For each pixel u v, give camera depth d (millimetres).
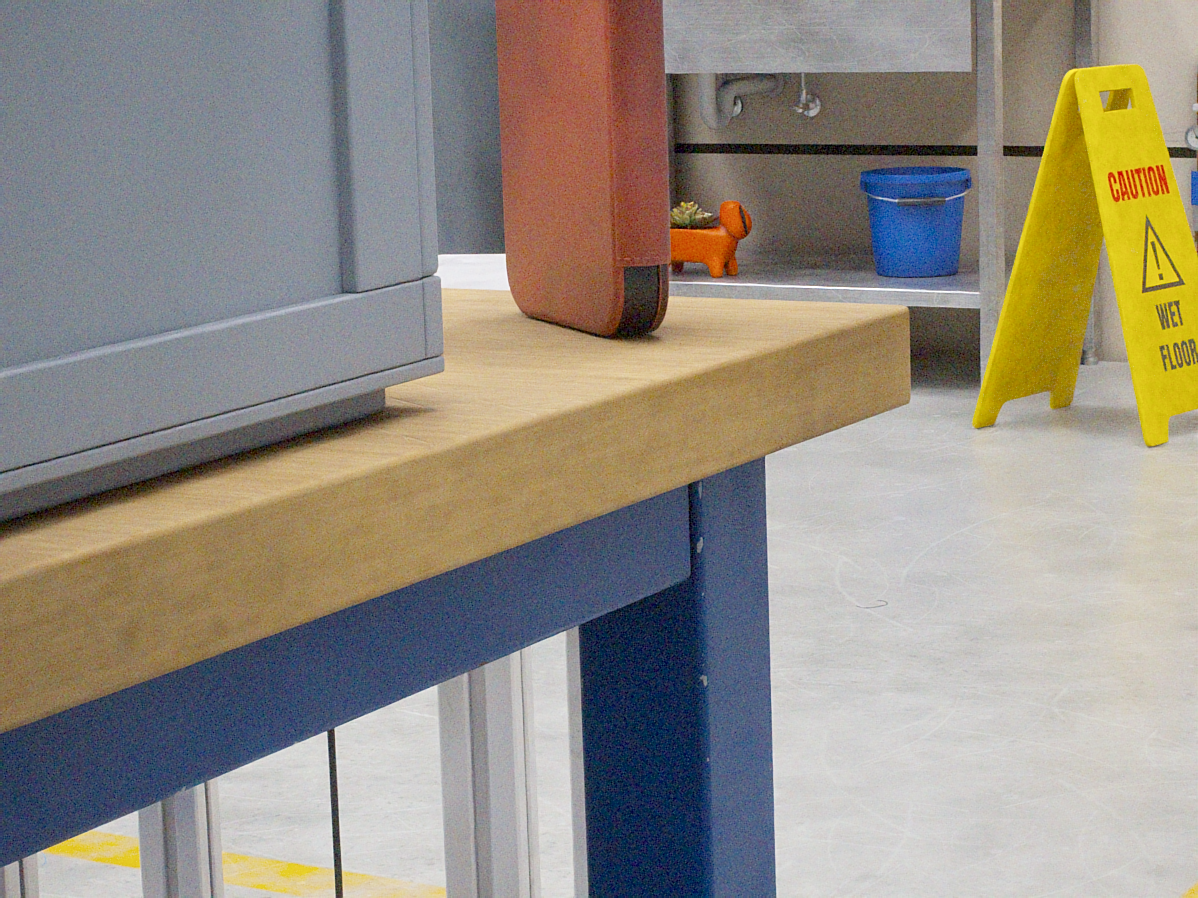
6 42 533
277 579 570
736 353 733
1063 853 2762
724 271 5784
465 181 5896
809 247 6081
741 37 5472
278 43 607
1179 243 5002
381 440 624
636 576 756
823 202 6049
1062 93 4900
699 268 5850
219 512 555
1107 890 2653
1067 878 2689
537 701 3374
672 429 702
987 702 3302
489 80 5952
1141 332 4873
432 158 654
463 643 687
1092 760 3062
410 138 645
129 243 567
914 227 5546
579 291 777
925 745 3139
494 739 1463
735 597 799
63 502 562
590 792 811
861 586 3901
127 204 566
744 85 5928
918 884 2687
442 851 2832
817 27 5390
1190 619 3657
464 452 625
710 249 5675
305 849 2854
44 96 543
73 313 553
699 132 6170
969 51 5245
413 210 648
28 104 539
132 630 534
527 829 1493
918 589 3872
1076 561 4007
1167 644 3536
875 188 5570
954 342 5948
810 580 3947
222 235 593
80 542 528
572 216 776
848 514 4379
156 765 592
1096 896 2637
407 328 648
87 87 553
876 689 3375
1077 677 3397
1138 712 3240
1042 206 4973
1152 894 2638
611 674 801
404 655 667
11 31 534
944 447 4907
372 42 630
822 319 791
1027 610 3734
